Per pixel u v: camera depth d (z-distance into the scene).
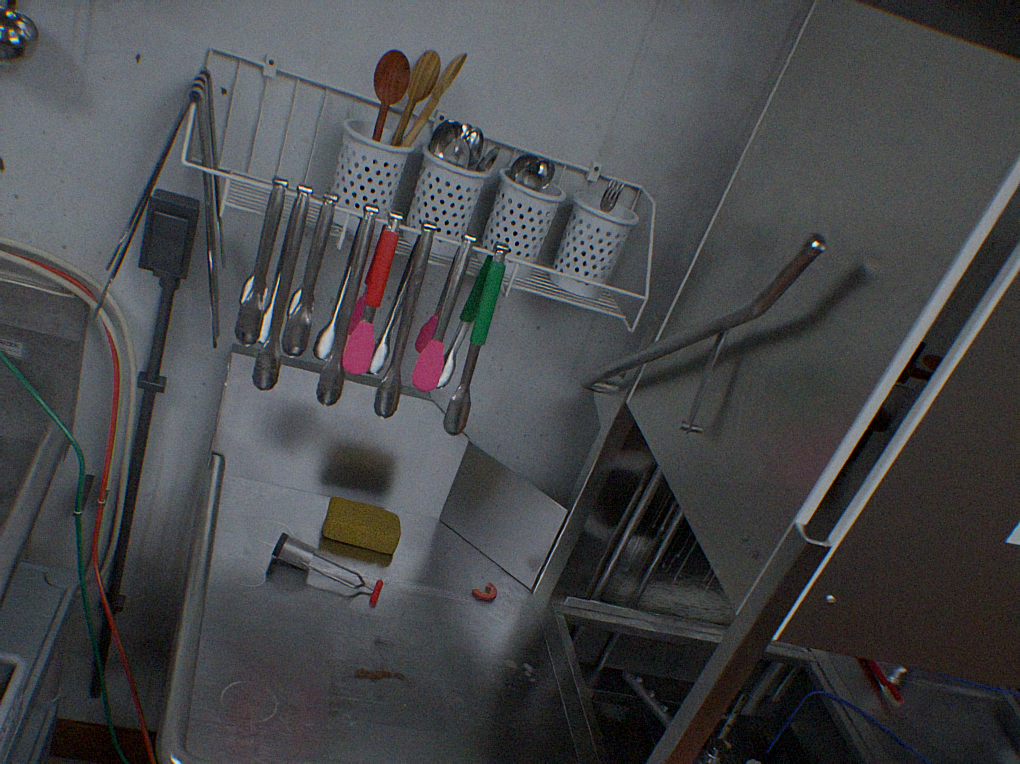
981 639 1.258
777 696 2.149
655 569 1.906
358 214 1.450
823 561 1.149
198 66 1.515
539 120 1.619
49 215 1.615
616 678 2.037
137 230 1.645
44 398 1.722
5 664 1.394
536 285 1.636
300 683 1.501
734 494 1.296
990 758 1.953
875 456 1.424
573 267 1.632
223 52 1.497
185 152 1.378
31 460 1.681
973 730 2.016
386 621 1.686
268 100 1.554
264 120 1.570
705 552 1.336
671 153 1.675
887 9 1.584
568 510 1.812
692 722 1.276
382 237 1.458
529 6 1.521
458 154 1.505
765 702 2.140
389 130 1.555
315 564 1.749
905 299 1.051
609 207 1.580
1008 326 0.998
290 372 1.779
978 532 1.153
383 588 1.757
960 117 1.025
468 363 1.555
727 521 1.299
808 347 1.203
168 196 1.592
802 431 1.180
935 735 1.955
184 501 1.957
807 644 1.227
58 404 1.732
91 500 1.931
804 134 1.308
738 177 1.458
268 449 1.864
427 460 1.919
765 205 1.367
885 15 1.187
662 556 1.889
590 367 1.891
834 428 1.123
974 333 0.997
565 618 1.884
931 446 1.074
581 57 1.572
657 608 1.994
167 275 1.622
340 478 1.919
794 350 1.230
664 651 2.053
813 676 2.006
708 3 1.548
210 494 1.746
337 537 1.818
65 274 1.646
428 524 1.972
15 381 1.698
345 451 1.886
